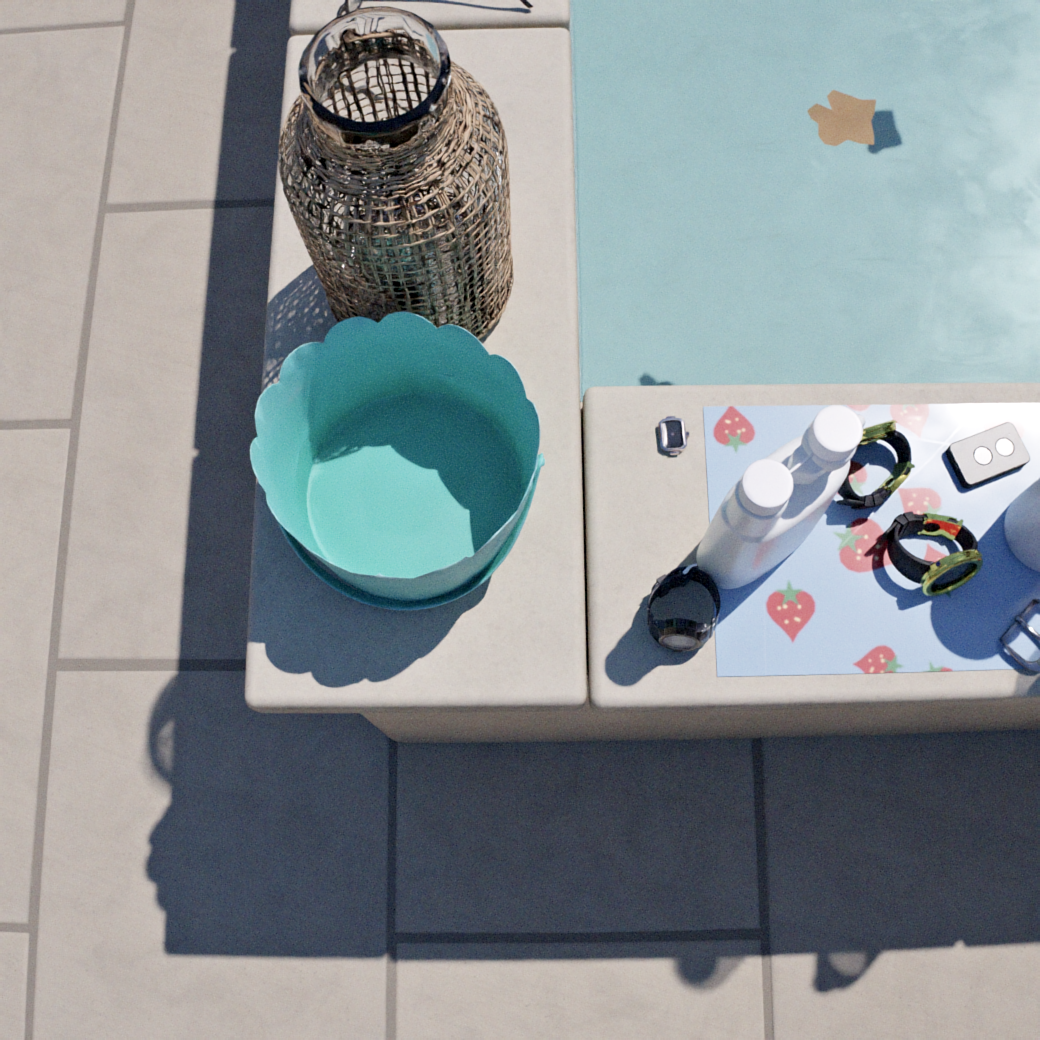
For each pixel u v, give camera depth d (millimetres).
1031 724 1325
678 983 1311
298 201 782
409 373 924
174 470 1495
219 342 1545
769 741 1386
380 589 851
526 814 1367
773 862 1346
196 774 1387
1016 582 904
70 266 1580
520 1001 1308
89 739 1400
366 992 1313
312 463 939
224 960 1325
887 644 893
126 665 1426
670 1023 1298
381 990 1313
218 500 1483
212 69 1667
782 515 791
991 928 1318
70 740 1400
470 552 918
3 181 1622
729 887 1339
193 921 1338
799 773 1374
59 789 1383
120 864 1357
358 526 923
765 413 947
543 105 1033
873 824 1356
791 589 906
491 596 909
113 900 1346
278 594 913
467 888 1344
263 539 925
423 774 1382
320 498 931
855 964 1311
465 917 1335
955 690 883
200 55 1675
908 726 1305
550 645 898
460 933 1332
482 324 945
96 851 1362
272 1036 1300
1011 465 920
